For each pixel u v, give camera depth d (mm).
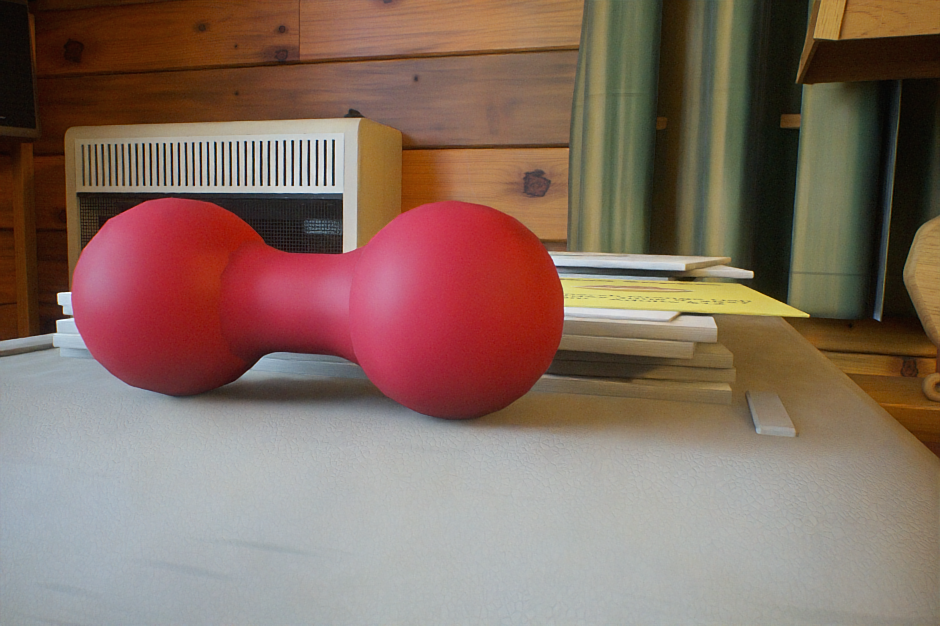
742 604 174
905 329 1256
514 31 1400
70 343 326
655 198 1313
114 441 243
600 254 728
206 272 233
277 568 205
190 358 237
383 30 1476
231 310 236
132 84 1662
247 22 1563
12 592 221
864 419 251
